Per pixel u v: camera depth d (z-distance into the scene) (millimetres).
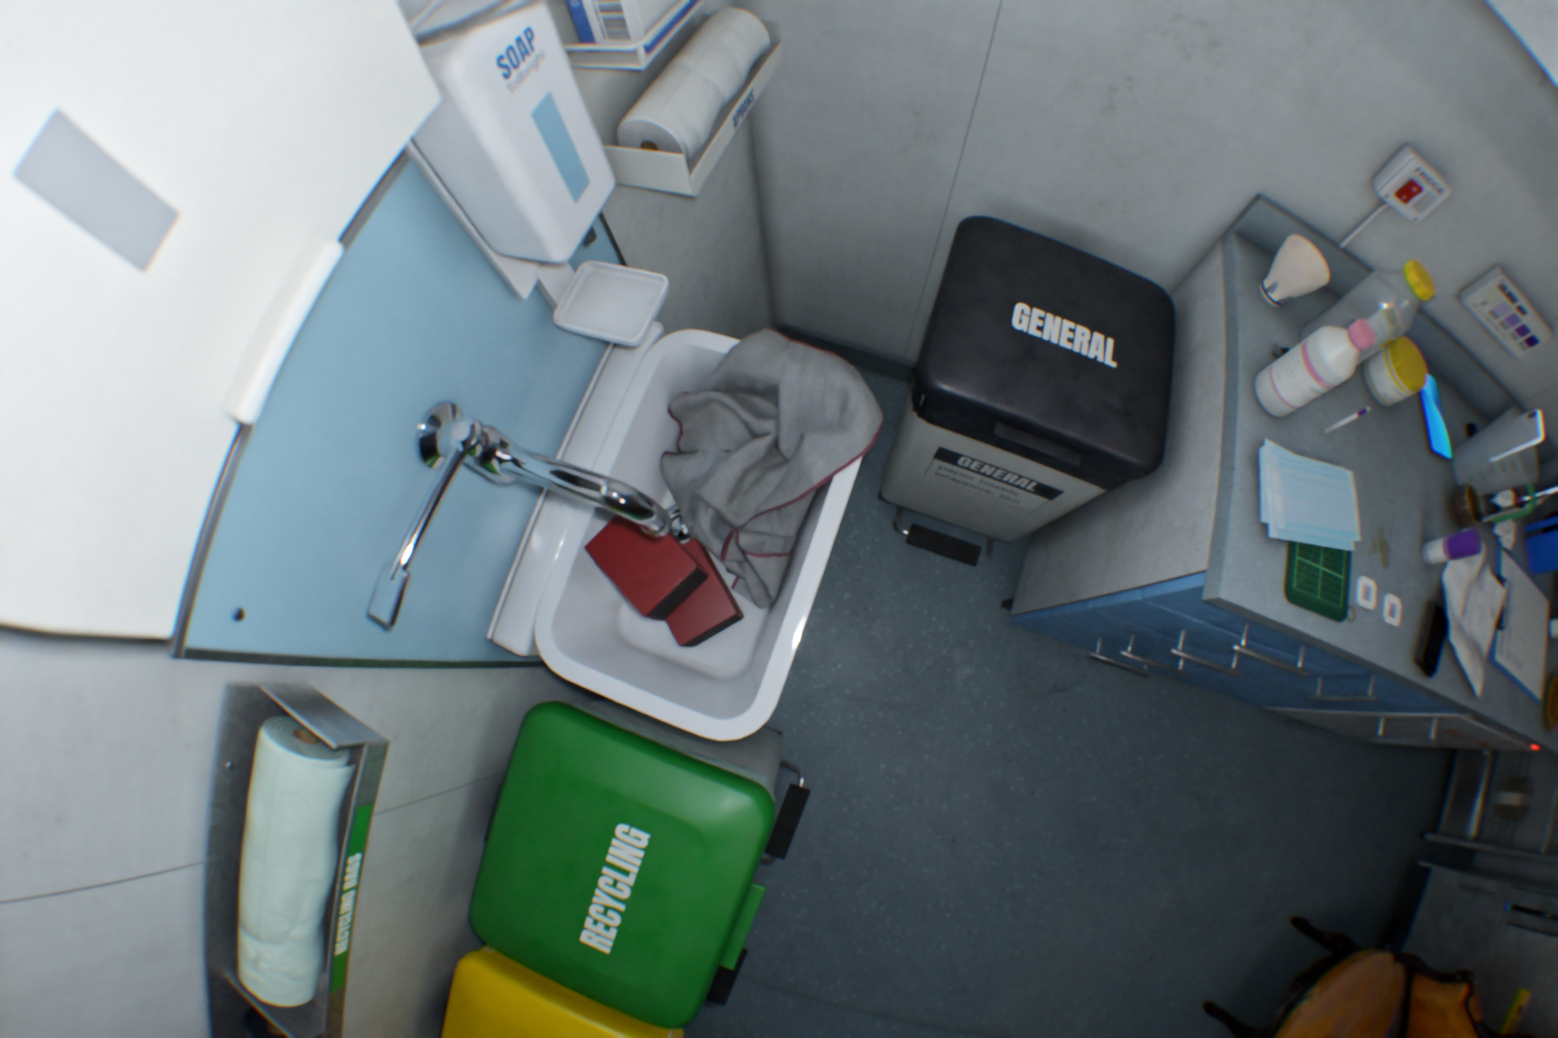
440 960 674
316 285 166
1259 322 619
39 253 58
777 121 843
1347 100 362
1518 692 467
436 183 319
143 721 213
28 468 74
